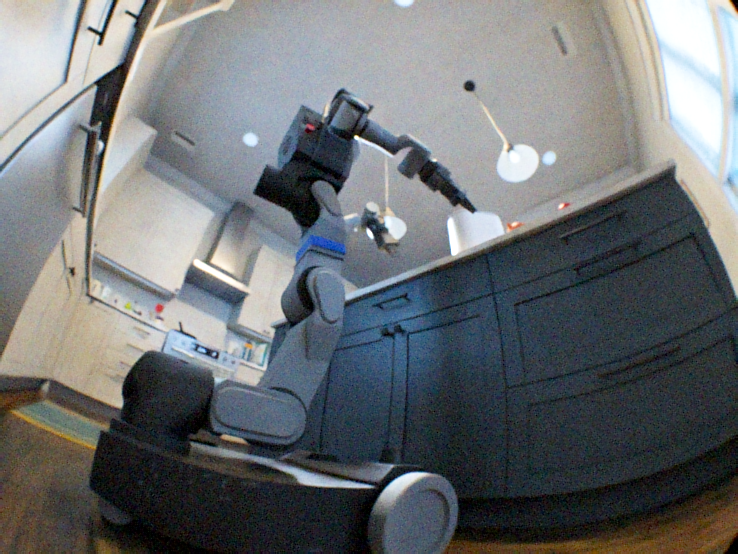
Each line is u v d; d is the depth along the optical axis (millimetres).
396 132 2721
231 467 425
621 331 474
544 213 3022
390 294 1189
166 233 2946
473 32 1696
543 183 2769
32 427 547
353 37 1975
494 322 789
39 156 387
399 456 519
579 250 648
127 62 505
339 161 1014
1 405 529
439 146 2752
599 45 1266
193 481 335
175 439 450
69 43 269
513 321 741
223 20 1899
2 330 494
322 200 901
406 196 3418
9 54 156
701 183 807
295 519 354
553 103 1965
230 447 2453
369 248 4377
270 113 2732
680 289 352
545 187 2804
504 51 1744
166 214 3006
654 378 351
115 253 2480
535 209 3094
